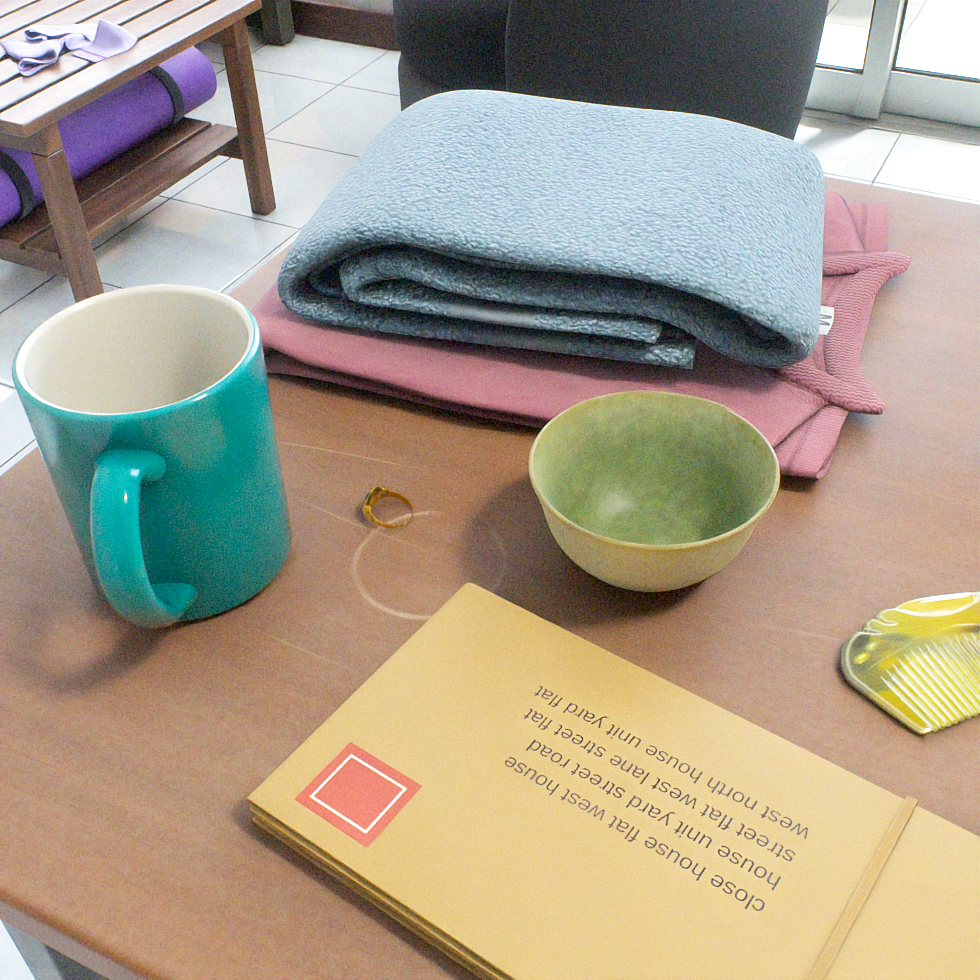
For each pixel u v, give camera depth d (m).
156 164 2.049
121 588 0.356
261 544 0.421
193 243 2.140
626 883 0.328
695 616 0.421
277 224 2.186
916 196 0.654
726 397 0.499
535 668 0.388
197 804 0.367
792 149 0.568
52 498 0.480
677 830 0.340
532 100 0.584
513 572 0.440
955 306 0.569
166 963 0.328
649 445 0.454
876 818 0.342
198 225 2.191
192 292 0.416
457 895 0.327
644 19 1.592
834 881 0.327
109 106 1.996
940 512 0.459
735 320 0.497
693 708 0.374
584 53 1.614
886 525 0.454
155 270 2.071
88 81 1.739
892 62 2.399
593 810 0.346
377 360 0.517
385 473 0.486
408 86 1.955
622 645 0.412
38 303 1.998
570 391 0.502
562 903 0.324
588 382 0.508
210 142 2.111
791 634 0.413
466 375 0.510
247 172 2.166
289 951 0.330
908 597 0.425
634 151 0.550
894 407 0.510
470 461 0.490
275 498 0.422
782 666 0.403
